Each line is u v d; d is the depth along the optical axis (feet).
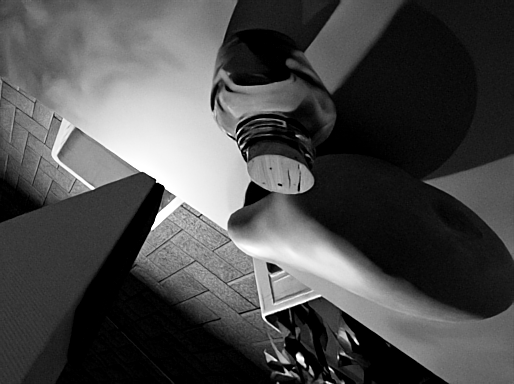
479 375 0.469
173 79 0.593
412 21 0.353
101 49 0.679
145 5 0.563
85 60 0.727
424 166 0.403
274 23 0.443
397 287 0.307
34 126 3.943
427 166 0.401
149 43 0.593
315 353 1.375
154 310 3.987
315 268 0.398
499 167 0.359
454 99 0.358
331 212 0.358
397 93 0.389
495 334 0.432
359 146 0.441
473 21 0.324
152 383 5.082
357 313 0.555
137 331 4.589
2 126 4.557
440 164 0.392
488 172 0.366
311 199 0.385
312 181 0.223
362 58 0.396
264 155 0.238
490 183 0.369
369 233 0.324
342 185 0.364
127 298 4.340
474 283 0.282
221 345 3.365
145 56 0.612
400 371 0.894
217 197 0.648
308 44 0.427
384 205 0.328
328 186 0.375
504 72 0.326
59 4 0.703
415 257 0.299
